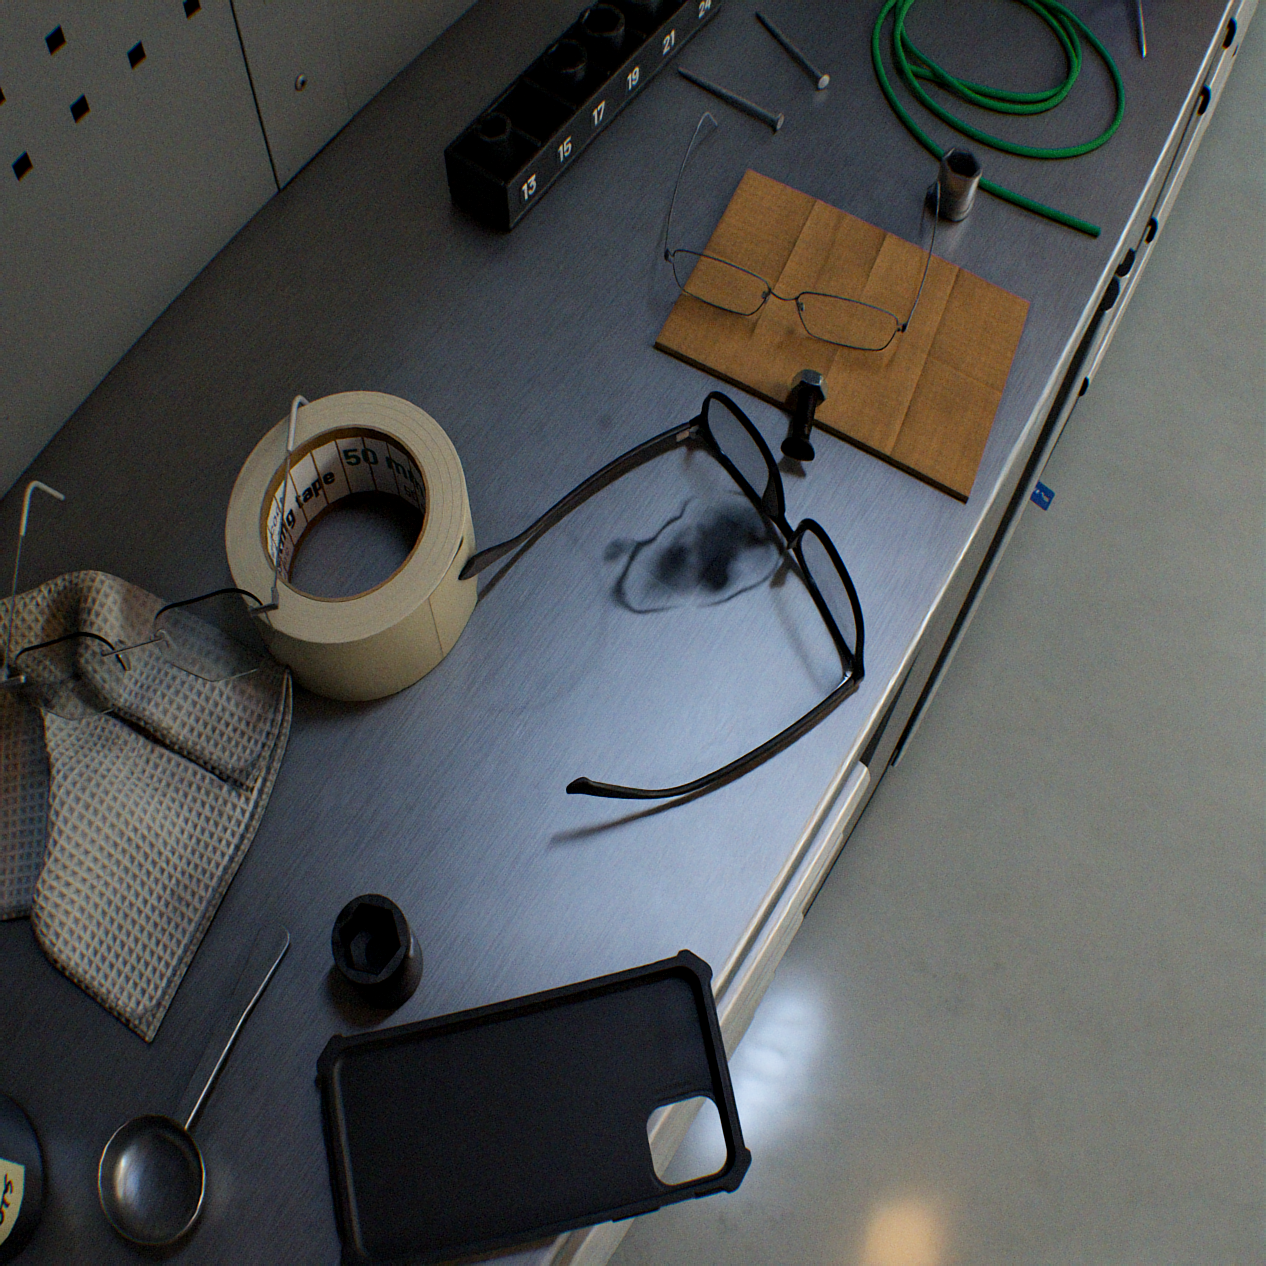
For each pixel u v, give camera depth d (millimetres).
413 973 451
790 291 600
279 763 498
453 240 620
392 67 669
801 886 583
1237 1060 1351
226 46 544
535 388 580
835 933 1432
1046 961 1412
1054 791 1502
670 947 471
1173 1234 1267
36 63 445
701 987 449
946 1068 1363
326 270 613
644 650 523
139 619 520
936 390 576
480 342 592
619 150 648
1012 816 1489
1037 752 1524
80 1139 435
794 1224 1294
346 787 498
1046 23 708
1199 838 1472
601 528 548
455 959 469
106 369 585
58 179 492
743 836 490
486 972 467
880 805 1497
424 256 616
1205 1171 1296
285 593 478
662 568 539
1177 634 1594
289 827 491
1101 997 1392
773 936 574
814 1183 1312
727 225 619
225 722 506
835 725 509
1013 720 1543
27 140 464
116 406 580
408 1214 423
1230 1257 1249
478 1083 443
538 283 607
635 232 622
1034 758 1521
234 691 512
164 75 518
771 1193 1308
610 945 472
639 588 536
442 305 602
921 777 1512
